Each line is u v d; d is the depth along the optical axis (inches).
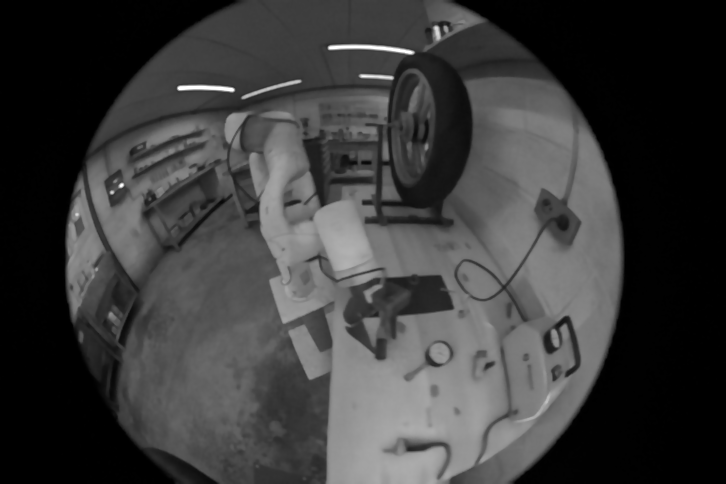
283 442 21.29
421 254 21.28
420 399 9.49
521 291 14.03
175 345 35.05
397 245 22.80
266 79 71.41
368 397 10.18
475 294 15.96
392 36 26.46
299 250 10.79
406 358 12.24
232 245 74.01
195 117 73.92
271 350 38.87
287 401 29.31
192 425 17.37
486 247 21.89
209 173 102.51
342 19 15.95
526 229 13.02
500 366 9.52
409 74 12.89
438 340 12.13
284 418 26.03
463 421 7.07
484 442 4.46
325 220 10.20
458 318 14.24
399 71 14.31
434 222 26.18
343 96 131.90
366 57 53.90
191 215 90.27
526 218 12.77
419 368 10.96
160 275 60.34
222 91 61.93
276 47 31.35
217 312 46.73
